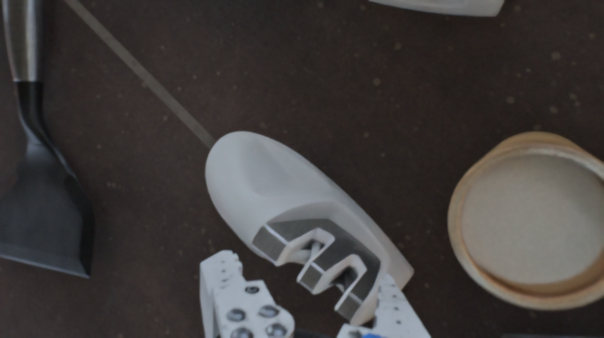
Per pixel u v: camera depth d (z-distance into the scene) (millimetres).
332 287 286
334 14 267
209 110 313
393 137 259
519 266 142
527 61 226
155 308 355
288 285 300
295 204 238
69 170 370
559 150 131
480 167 140
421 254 259
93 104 363
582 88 217
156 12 325
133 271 362
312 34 274
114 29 344
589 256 134
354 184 272
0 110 416
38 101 368
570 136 221
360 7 260
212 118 313
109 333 381
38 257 378
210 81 311
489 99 235
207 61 310
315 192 254
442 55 243
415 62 249
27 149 389
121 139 353
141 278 359
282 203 236
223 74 305
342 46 267
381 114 261
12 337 443
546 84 223
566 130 221
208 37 308
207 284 175
